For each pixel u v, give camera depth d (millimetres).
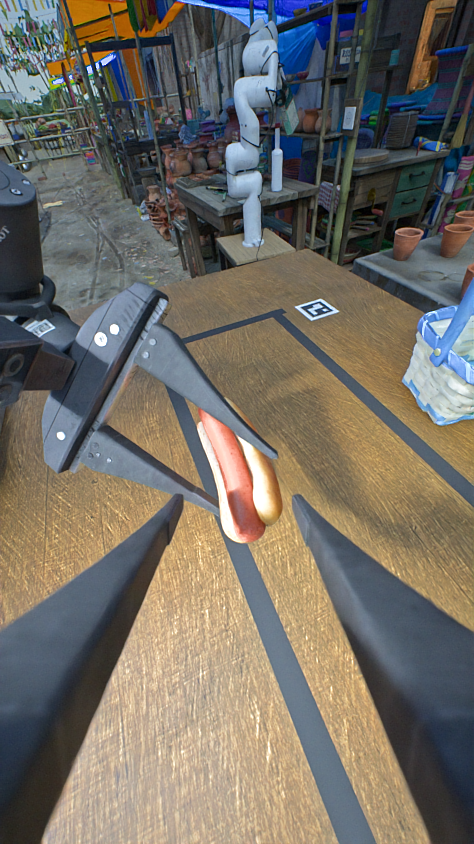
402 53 4427
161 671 270
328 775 221
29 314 170
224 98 7319
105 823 216
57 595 72
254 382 523
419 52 6438
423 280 699
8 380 140
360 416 449
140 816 216
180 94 4605
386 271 749
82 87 6098
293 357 561
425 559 311
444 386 373
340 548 95
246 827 209
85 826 215
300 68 4726
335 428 438
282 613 291
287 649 272
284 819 209
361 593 73
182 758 233
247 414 473
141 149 4920
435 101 2084
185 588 314
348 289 718
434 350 361
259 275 820
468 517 335
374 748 227
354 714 240
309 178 2379
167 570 328
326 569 93
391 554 317
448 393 369
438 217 2247
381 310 641
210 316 694
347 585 77
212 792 220
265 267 852
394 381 492
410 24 4234
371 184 1978
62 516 384
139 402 517
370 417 446
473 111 1957
